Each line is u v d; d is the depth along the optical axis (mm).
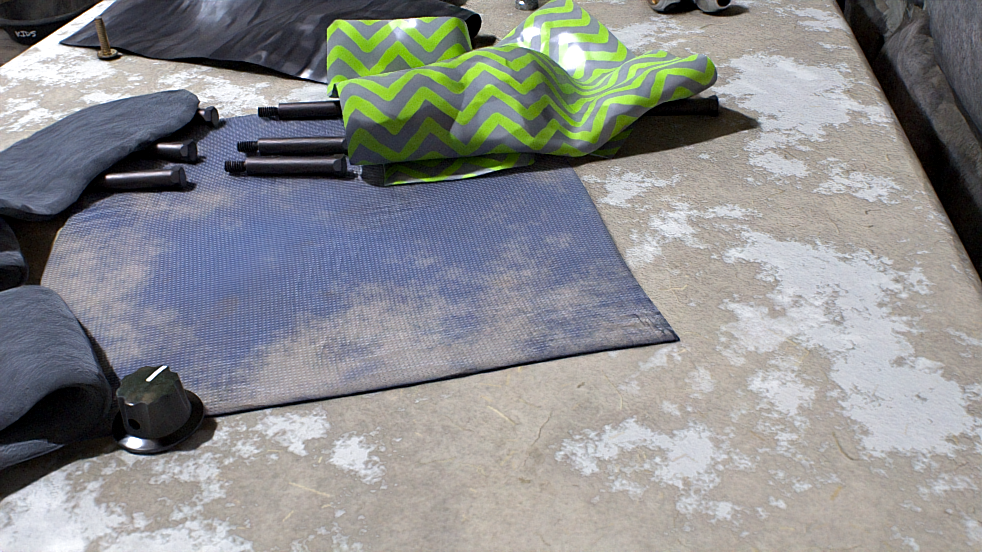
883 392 344
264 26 655
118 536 300
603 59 604
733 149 513
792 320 383
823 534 291
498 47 531
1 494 317
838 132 526
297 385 357
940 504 299
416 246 439
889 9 1027
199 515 306
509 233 446
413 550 291
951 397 341
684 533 293
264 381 360
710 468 316
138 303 408
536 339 376
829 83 585
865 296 395
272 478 319
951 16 742
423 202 474
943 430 327
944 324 377
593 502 305
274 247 443
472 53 519
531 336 377
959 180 744
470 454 325
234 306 403
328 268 426
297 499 311
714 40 655
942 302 389
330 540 296
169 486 318
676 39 659
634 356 367
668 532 294
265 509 307
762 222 448
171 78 631
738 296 398
